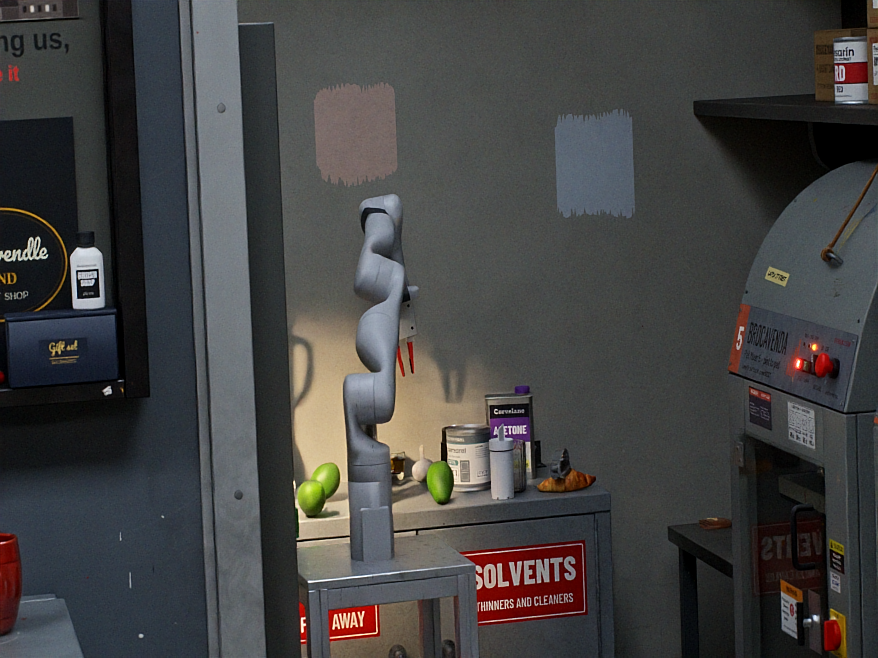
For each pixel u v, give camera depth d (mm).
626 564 6327
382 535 5230
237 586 3598
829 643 4836
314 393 6123
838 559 4826
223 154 3548
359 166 6105
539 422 6251
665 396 6316
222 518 3586
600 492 5825
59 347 3454
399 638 5739
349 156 6098
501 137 6176
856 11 6243
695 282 6311
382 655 5733
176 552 3601
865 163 5367
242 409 3581
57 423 3551
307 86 6064
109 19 3438
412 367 6010
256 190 3587
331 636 5704
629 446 6306
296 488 5965
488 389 6216
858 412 4777
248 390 3580
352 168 6102
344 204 6105
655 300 6292
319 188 6089
